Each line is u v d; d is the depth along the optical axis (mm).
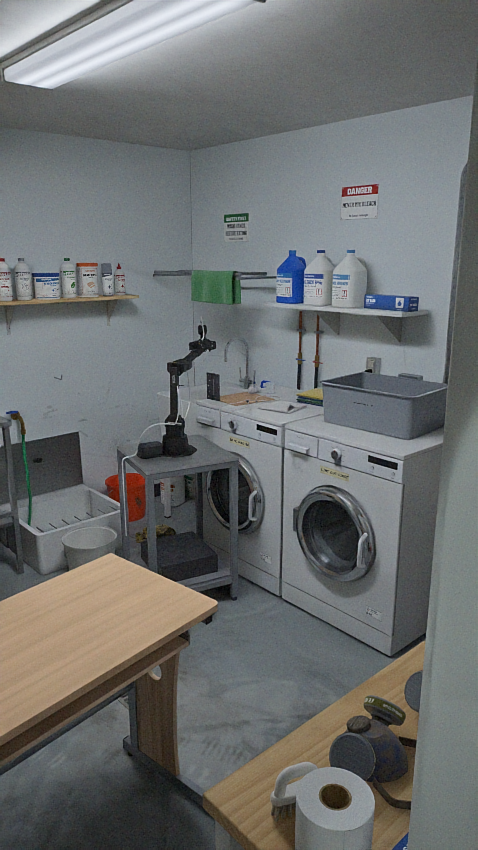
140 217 4230
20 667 1593
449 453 459
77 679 1547
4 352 3806
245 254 4153
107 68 2442
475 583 455
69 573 2063
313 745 1144
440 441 2786
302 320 3882
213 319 4515
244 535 3476
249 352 4294
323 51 2245
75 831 2006
